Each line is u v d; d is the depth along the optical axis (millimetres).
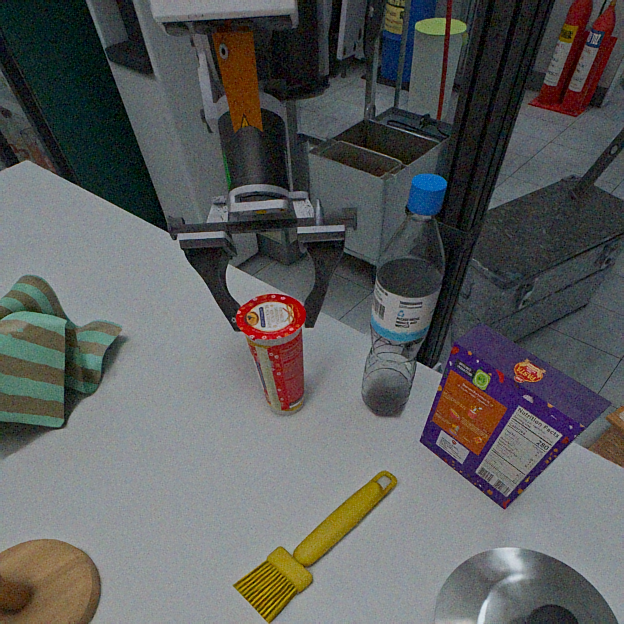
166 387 445
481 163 432
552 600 308
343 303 1687
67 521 370
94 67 1347
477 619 305
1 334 347
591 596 319
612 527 358
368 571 343
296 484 384
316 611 328
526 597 309
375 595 333
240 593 321
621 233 1316
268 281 1764
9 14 1144
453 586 326
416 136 1473
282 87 295
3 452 407
